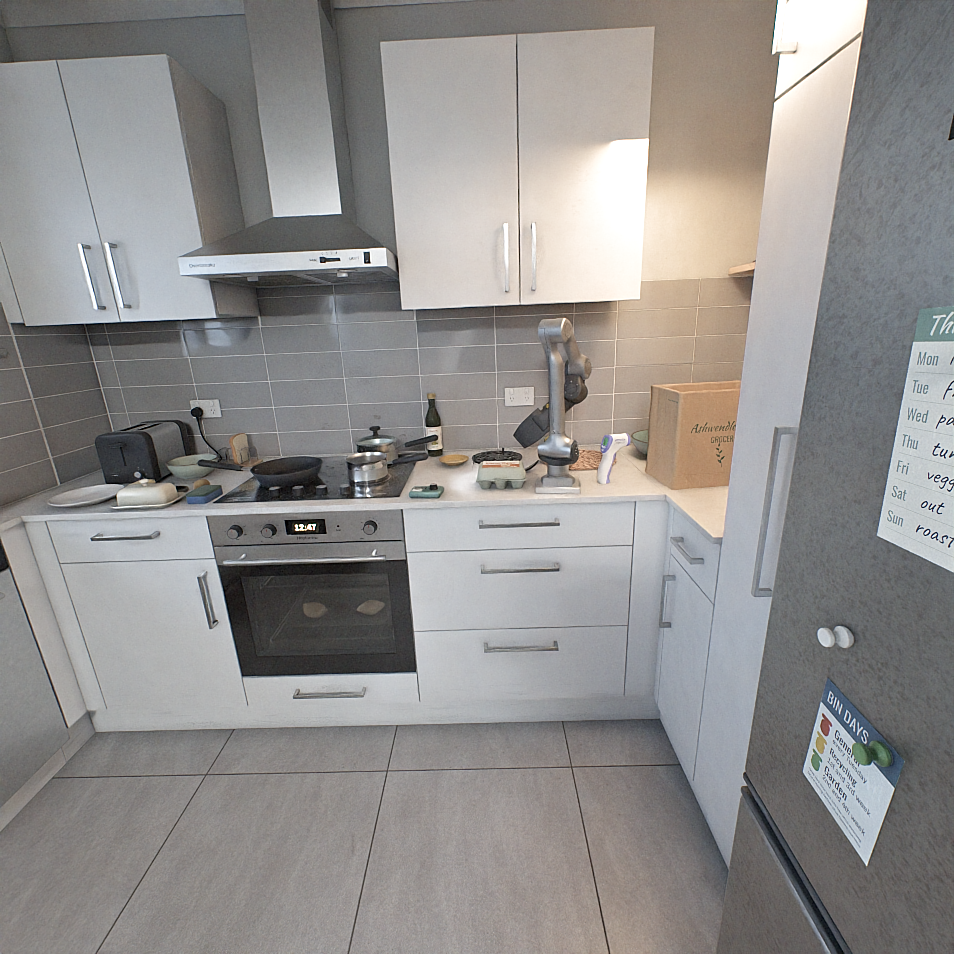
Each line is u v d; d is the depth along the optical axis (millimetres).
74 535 1477
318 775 1552
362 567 1498
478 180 1429
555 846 1311
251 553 1488
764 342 913
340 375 1910
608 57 1337
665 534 1453
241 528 1458
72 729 1667
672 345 1861
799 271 806
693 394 1355
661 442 1484
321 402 1943
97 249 1497
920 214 409
